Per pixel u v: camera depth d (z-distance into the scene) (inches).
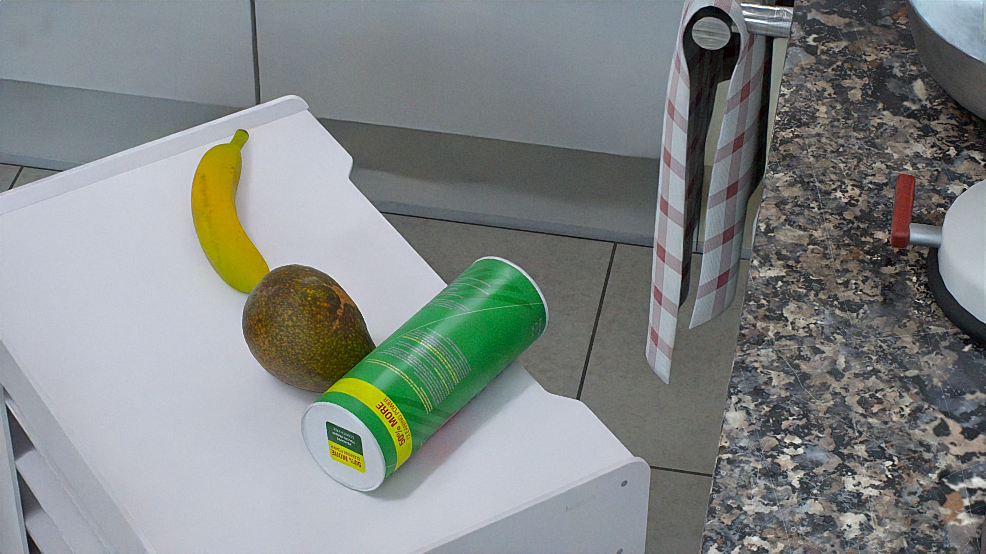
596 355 87.72
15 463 68.05
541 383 86.54
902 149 37.69
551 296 90.20
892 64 39.45
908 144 37.79
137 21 87.27
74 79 89.51
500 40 84.80
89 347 64.39
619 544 62.21
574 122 86.43
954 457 32.45
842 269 35.44
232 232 66.35
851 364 33.85
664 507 81.87
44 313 65.42
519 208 92.68
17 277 66.56
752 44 54.12
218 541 59.03
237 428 62.08
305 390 63.20
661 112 85.43
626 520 61.78
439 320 61.41
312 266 67.06
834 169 37.27
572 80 85.29
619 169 90.60
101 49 88.38
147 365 63.87
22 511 69.28
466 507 60.01
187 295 66.06
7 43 89.03
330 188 69.75
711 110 67.80
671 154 56.60
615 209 91.83
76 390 63.10
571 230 92.78
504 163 91.45
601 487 60.40
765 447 32.56
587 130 86.54
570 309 89.65
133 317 65.34
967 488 32.00
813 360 33.91
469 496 60.31
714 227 56.89
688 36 56.67
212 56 87.63
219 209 67.06
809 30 40.17
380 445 58.89
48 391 63.06
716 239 57.23
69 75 89.43
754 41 54.23
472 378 61.26
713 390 86.36
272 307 61.30
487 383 62.19
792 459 32.39
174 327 65.05
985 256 34.09
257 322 61.45
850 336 34.30
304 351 61.22
